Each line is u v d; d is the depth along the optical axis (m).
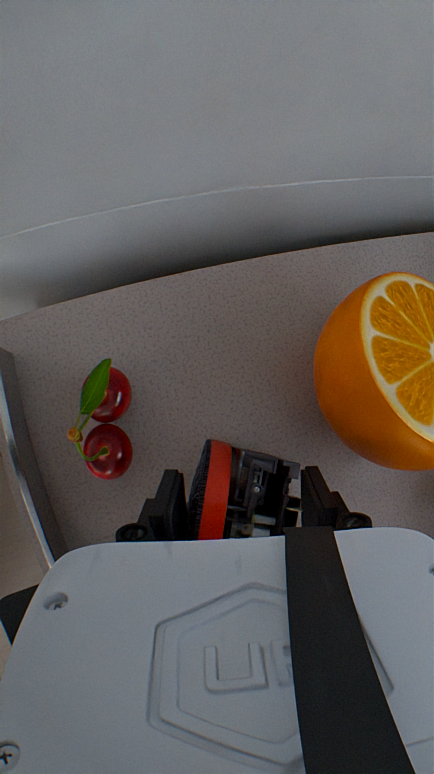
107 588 0.055
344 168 0.196
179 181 0.148
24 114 0.071
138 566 0.064
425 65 0.134
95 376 0.120
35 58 0.057
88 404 0.116
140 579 0.060
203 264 0.243
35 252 0.134
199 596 0.061
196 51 0.088
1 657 0.465
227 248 0.235
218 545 0.078
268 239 0.248
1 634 0.489
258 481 0.141
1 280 0.135
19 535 0.605
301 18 0.093
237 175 0.164
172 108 0.106
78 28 0.058
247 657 0.050
